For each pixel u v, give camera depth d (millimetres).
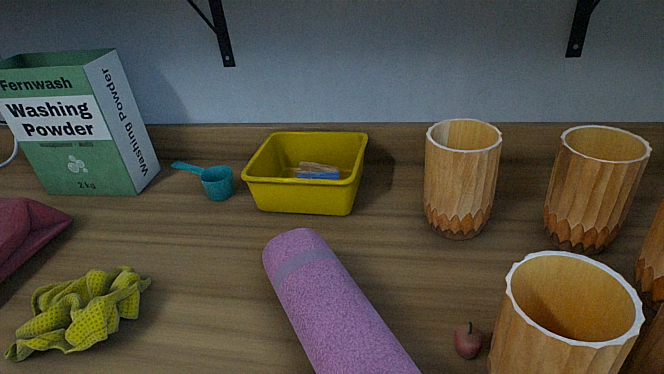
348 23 667
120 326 504
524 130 698
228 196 712
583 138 526
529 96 687
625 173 451
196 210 695
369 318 391
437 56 674
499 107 707
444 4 628
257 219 661
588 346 271
